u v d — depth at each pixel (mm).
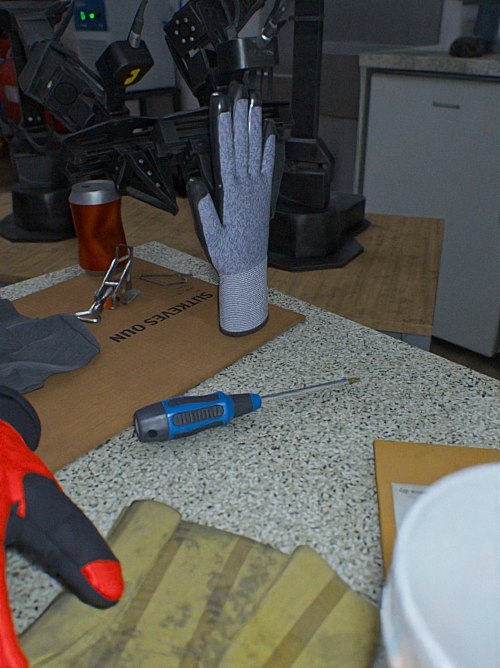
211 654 337
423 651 157
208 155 601
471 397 549
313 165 2777
